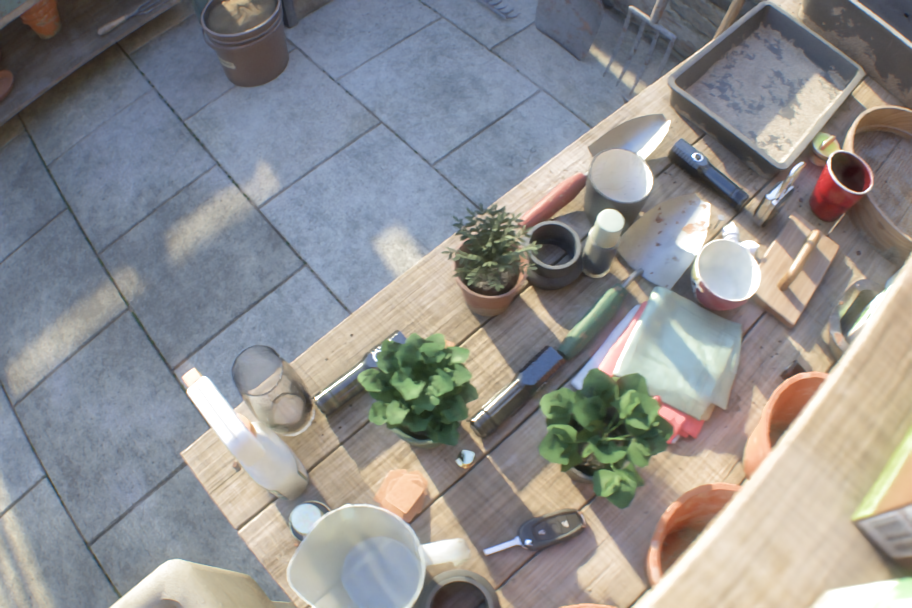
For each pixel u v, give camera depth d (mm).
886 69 1040
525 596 717
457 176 2023
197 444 783
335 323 1814
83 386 1717
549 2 2212
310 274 1876
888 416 342
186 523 1571
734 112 1020
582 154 976
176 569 777
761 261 887
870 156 1000
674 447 792
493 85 2187
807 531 315
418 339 687
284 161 2043
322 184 2006
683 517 688
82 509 1568
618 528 751
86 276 1866
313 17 2336
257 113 2129
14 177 2031
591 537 746
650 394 799
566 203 911
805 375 700
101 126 2119
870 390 349
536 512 759
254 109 2137
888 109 971
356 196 1988
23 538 1521
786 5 1160
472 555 737
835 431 339
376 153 2057
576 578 726
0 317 1801
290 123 2109
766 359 842
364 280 1870
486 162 2047
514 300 873
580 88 2190
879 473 328
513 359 839
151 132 2101
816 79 1067
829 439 337
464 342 849
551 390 822
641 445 652
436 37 2285
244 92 2172
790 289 869
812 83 1062
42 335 1779
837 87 1062
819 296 883
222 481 765
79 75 2237
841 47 1095
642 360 812
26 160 2062
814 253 895
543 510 760
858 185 888
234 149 2065
